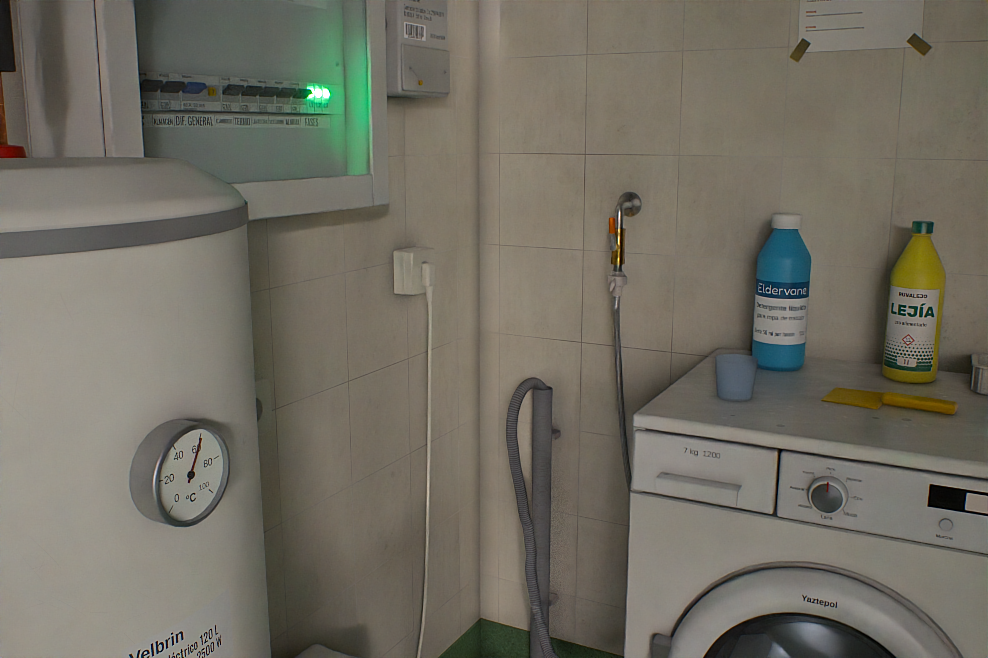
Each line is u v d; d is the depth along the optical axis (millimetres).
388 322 1795
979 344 1642
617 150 1896
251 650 803
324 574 1688
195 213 684
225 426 739
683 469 1373
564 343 2033
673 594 1422
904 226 1666
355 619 1792
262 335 1480
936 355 1555
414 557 1967
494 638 2263
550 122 1955
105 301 618
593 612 2121
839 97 1679
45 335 592
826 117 1696
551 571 2155
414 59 1643
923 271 1520
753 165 1774
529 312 2060
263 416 1433
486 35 1988
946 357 1672
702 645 1365
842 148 1692
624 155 1891
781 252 1604
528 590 2022
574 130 1933
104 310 618
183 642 705
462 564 2164
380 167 1470
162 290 656
